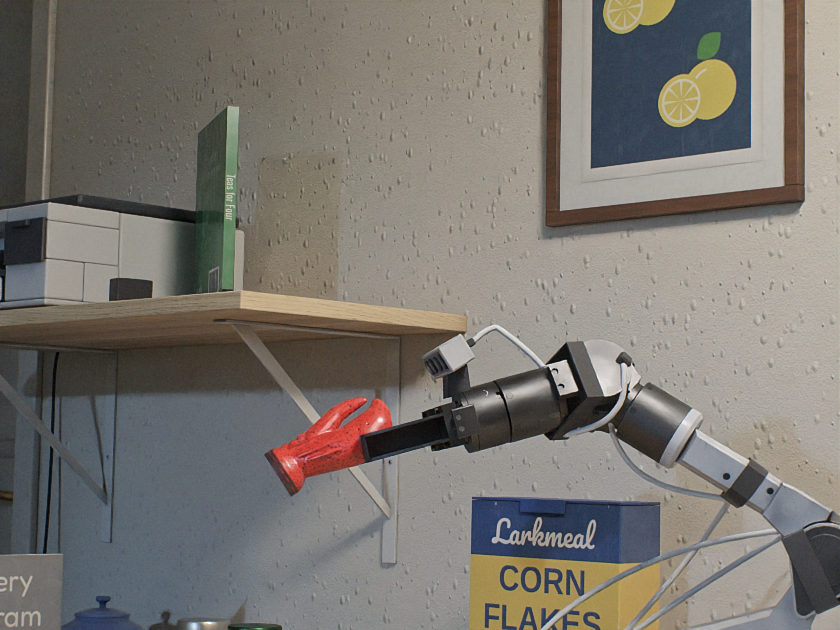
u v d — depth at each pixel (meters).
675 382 1.889
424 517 2.131
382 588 2.171
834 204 1.771
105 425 2.584
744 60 1.851
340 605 2.220
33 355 2.708
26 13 2.985
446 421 1.527
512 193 2.072
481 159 2.111
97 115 2.667
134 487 2.532
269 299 1.885
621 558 1.767
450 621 2.088
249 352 2.379
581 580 1.793
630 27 1.959
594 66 1.991
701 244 1.880
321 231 2.298
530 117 2.062
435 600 2.107
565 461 1.986
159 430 2.502
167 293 2.258
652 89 1.932
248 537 2.352
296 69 2.358
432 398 2.137
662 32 1.928
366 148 2.251
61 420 2.671
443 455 2.117
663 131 1.917
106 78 2.658
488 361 2.078
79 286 2.162
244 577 2.351
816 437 1.765
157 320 2.028
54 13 2.756
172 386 2.490
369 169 2.244
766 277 1.820
